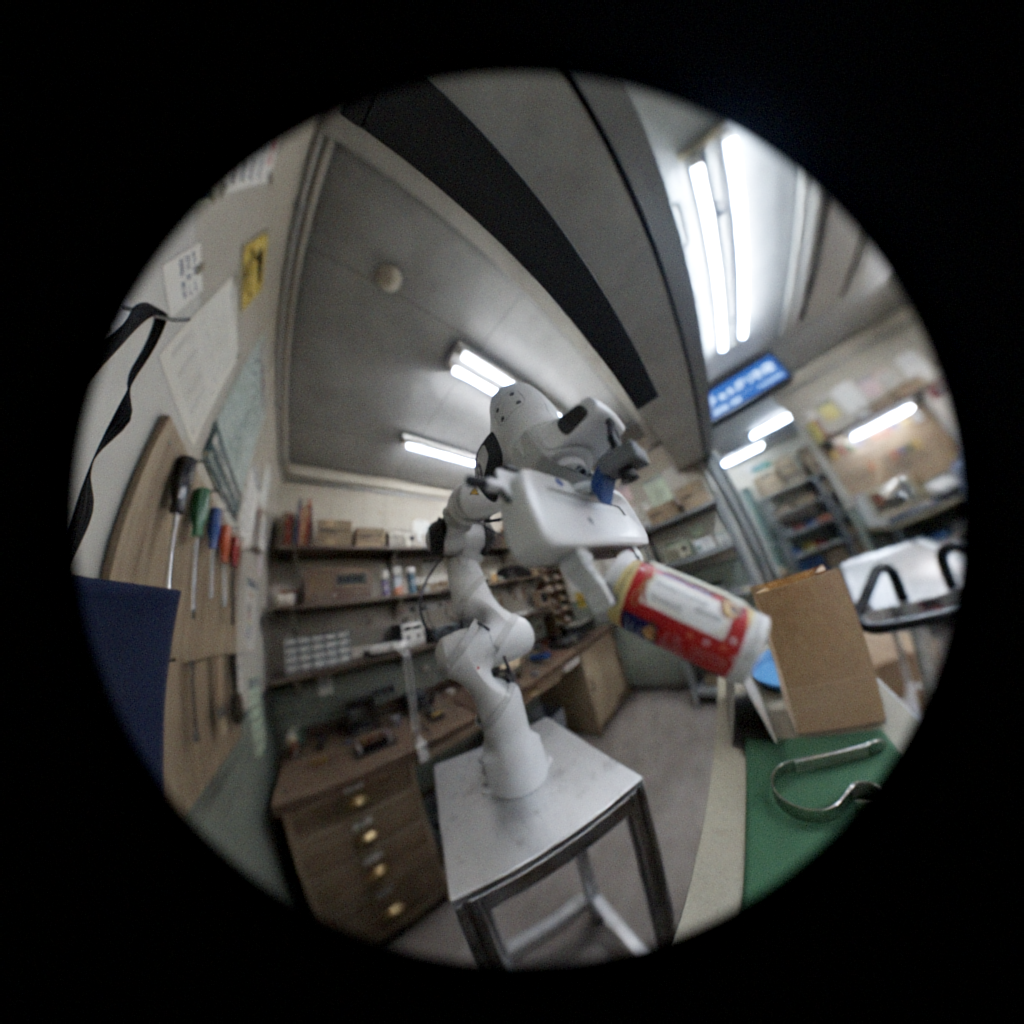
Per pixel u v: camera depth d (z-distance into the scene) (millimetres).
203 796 193
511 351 1125
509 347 1101
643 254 428
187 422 257
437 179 171
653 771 1026
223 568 398
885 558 563
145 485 172
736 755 246
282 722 825
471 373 1149
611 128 205
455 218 485
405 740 820
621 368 521
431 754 812
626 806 308
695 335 671
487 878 205
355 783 570
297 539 1077
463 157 156
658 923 206
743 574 1558
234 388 406
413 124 117
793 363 1487
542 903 481
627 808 307
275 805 399
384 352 946
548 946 329
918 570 367
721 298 905
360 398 1124
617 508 269
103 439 88
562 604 2573
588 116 191
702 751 1023
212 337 262
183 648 244
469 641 485
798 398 1596
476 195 195
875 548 1151
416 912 433
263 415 682
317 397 1023
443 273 722
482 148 151
